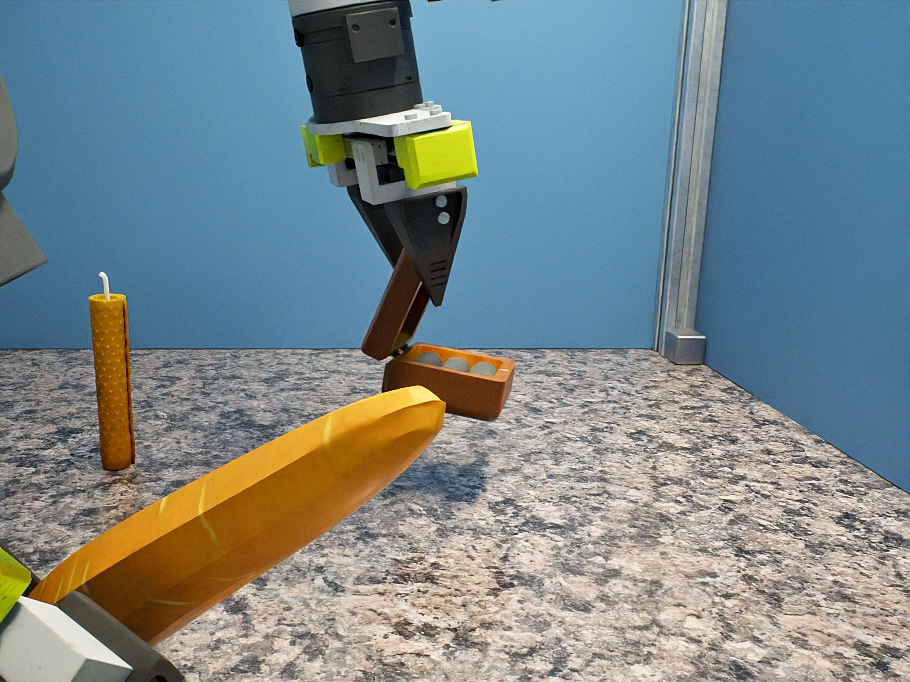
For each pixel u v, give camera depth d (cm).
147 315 75.1
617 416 61.6
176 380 66.7
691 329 78.7
